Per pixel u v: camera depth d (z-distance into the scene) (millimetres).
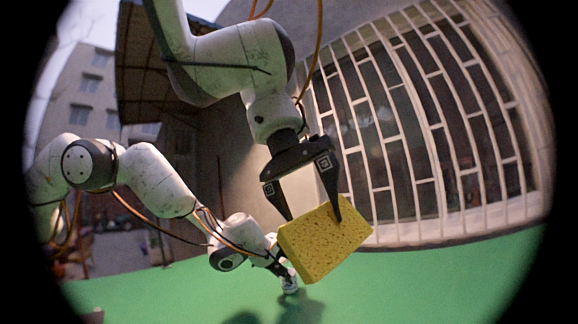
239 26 155
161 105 1901
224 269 327
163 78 1412
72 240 1164
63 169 115
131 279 433
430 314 200
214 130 2042
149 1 75
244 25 155
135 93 1379
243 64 167
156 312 287
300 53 1171
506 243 236
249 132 1501
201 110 2514
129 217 4111
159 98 1739
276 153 228
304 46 1149
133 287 380
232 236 354
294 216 1094
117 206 4063
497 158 366
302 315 339
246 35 152
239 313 357
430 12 605
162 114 2173
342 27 934
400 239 669
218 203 1837
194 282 526
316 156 217
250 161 1456
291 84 1206
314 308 363
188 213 342
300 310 363
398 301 294
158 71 1226
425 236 594
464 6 447
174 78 147
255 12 1769
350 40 953
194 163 2405
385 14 701
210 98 189
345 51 1029
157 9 85
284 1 1387
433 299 240
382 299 327
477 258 279
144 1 73
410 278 370
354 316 294
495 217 398
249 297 447
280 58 178
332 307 353
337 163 200
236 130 1660
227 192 1699
